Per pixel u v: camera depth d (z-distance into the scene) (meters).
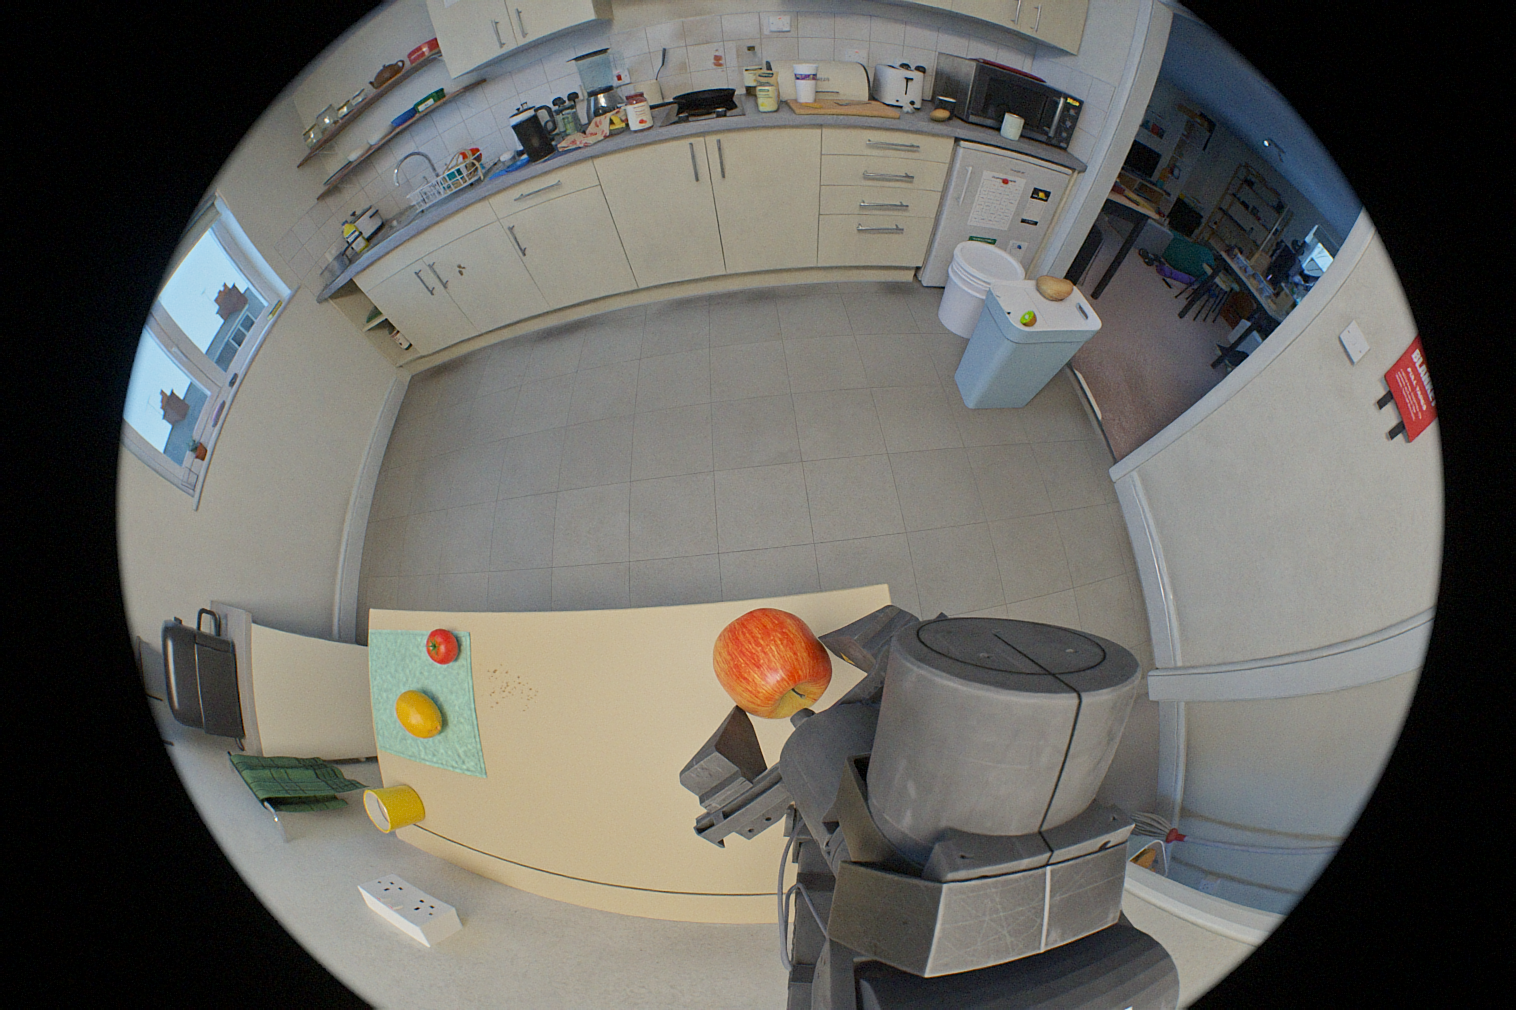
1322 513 0.361
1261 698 0.480
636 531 1.329
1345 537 0.267
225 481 0.467
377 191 0.846
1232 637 0.701
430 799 0.376
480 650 0.479
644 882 0.358
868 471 1.383
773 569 1.272
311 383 0.954
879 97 0.943
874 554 1.279
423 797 0.375
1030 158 0.938
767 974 0.219
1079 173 0.945
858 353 1.575
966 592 1.221
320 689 0.541
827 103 0.888
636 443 1.452
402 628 0.487
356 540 1.293
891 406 1.477
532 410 1.540
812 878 0.222
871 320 1.647
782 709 0.245
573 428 1.492
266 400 0.675
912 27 0.677
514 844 0.365
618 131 0.892
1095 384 1.525
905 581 1.244
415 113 0.533
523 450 1.468
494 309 1.462
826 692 0.460
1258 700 0.517
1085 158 0.859
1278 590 0.527
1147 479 1.148
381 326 1.376
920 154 1.024
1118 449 1.396
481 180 0.919
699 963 0.237
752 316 1.671
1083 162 0.886
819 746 0.140
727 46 0.812
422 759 0.400
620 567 1.286
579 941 0.242
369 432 1.415
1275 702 0.439
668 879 0.362
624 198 1.124
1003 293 1.055
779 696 0.229
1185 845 0.553
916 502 1.337
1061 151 0.908
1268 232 1.165
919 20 0.631
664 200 1.171
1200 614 0.870
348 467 1.266
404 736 0.412
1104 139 0.693
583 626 0.494
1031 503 1.322
